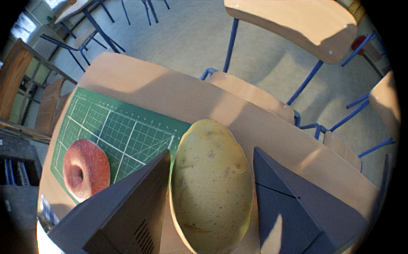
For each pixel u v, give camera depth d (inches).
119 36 54.92
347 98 31.74
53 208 5.16
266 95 17.77
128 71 6.89
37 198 23.81
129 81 6.66
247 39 43.42
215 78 19.42
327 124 31.21
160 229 2.63
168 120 5.63
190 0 57.30
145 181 2.30
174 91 6.09
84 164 4.43
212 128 3.64
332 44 6.98
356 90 31.56
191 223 2.55
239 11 10.72
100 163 4.71
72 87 50.49
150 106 6.05
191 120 5.62
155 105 6.02
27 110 60.39
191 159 3.18
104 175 4.68
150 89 6.30
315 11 5.91
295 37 9.46
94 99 6.63
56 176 5.68
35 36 45.42
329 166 4.18
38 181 33.25
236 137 5.21
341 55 6.92
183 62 43.16
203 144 3.31
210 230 2.33
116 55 7.56
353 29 4.05
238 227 2.42
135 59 7.10
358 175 3.51
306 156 4.55
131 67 6.95
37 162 39.96
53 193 5.48
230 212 2.47
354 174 3.62
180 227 2.67
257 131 5.16
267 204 2.28
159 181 2.89
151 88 6.31
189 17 51.21
